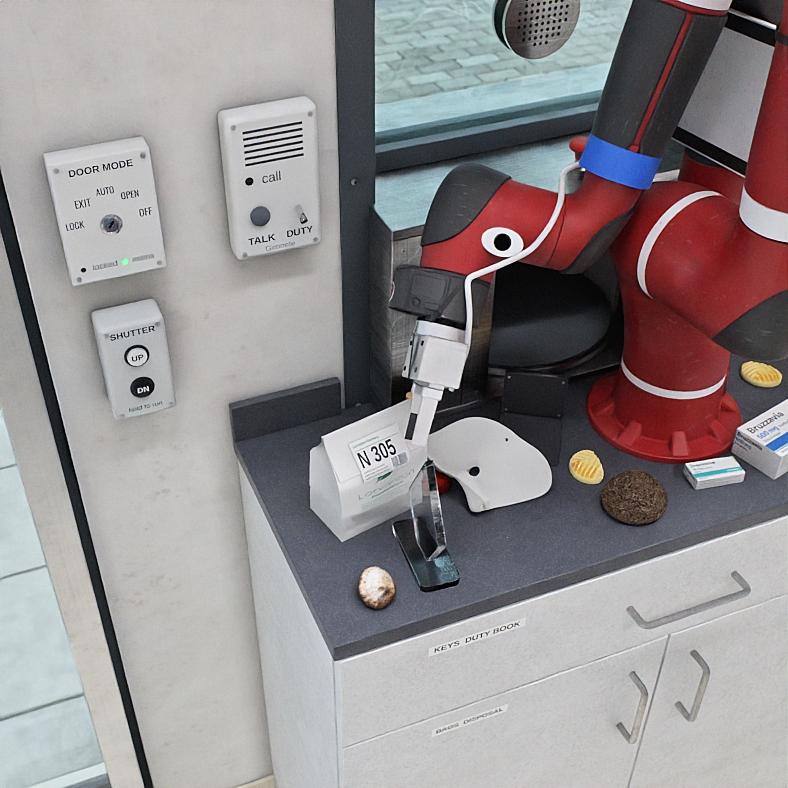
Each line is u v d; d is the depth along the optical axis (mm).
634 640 1406
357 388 1494
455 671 1296
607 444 1433
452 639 1253
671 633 1436
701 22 1016
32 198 1162
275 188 1223
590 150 1126
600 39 5163
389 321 1355
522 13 1333
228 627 1711
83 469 1412
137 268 1222
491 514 1336
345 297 1391
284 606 1435
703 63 1054
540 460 1375
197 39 1123
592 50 5052
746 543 1361
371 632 1195
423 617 1210
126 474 1444
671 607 1390
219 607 1674
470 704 1357
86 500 1446
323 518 1332
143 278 1272
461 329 1181
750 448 1382
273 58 1166
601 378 1530
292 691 1551
